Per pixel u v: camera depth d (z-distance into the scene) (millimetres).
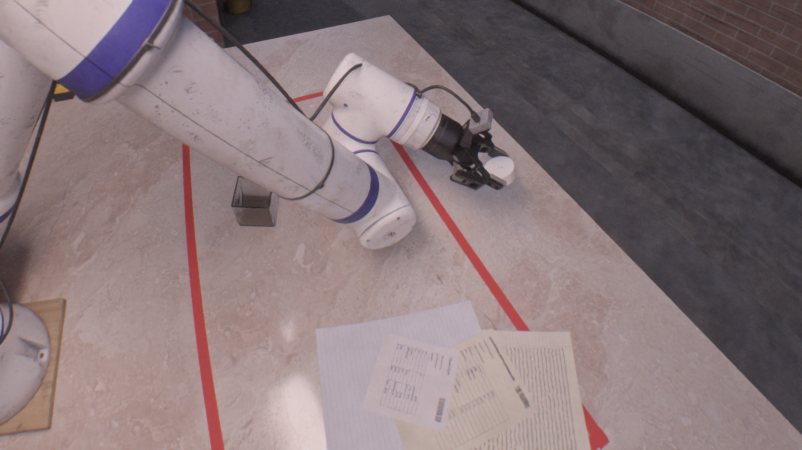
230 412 364
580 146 1760
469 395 382
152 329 464
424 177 785
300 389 403
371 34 1357
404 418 361
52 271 521
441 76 1122
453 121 609
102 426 316
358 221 458
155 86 261
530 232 632
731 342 752
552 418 333
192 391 385
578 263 553
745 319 799
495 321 484
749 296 864
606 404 332
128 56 231
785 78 1303
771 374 621
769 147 1370
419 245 633
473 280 557
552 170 1644
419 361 436
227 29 3001
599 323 445
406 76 1129
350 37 1340
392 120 583
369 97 589
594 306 473
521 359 419
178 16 270
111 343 429
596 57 2495
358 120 596
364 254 621
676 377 336
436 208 708
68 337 421
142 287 530
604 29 2454
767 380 612
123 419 331
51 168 750
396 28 1392
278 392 397
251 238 648
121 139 867
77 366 383
